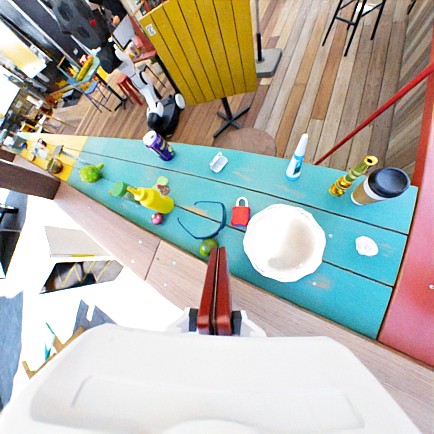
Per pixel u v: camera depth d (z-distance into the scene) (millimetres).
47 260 1005
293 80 1501
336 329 258
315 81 1402
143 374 70
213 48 887
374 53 1230
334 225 340
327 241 339
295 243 352
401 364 210
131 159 688
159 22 770
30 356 2255
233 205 449
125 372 70
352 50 1320
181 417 55
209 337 100
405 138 864
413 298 254
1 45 2968
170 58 974
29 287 1042
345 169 1154
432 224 266
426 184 283
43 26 2382
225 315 125
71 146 1044
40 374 58
